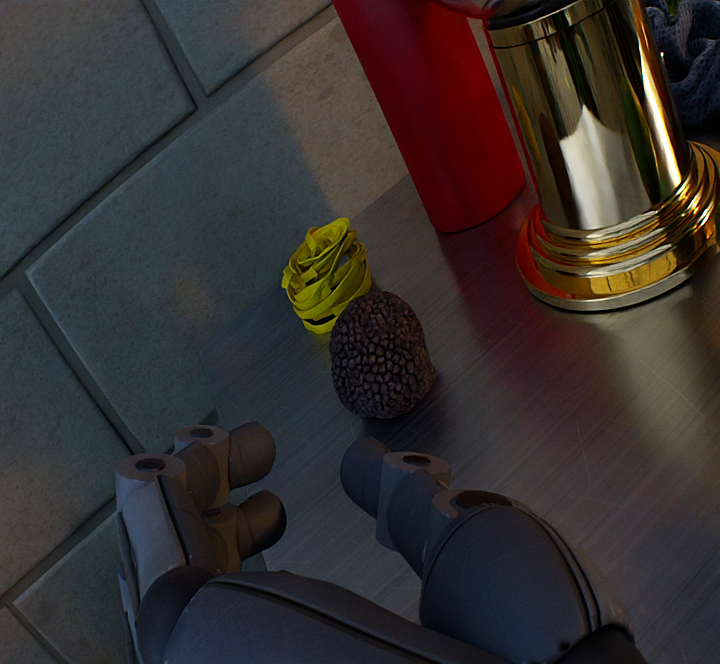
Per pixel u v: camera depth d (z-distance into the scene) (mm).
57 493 544
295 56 520
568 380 281
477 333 345
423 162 421
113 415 549
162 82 489
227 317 559
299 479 339
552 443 260
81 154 481
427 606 98
